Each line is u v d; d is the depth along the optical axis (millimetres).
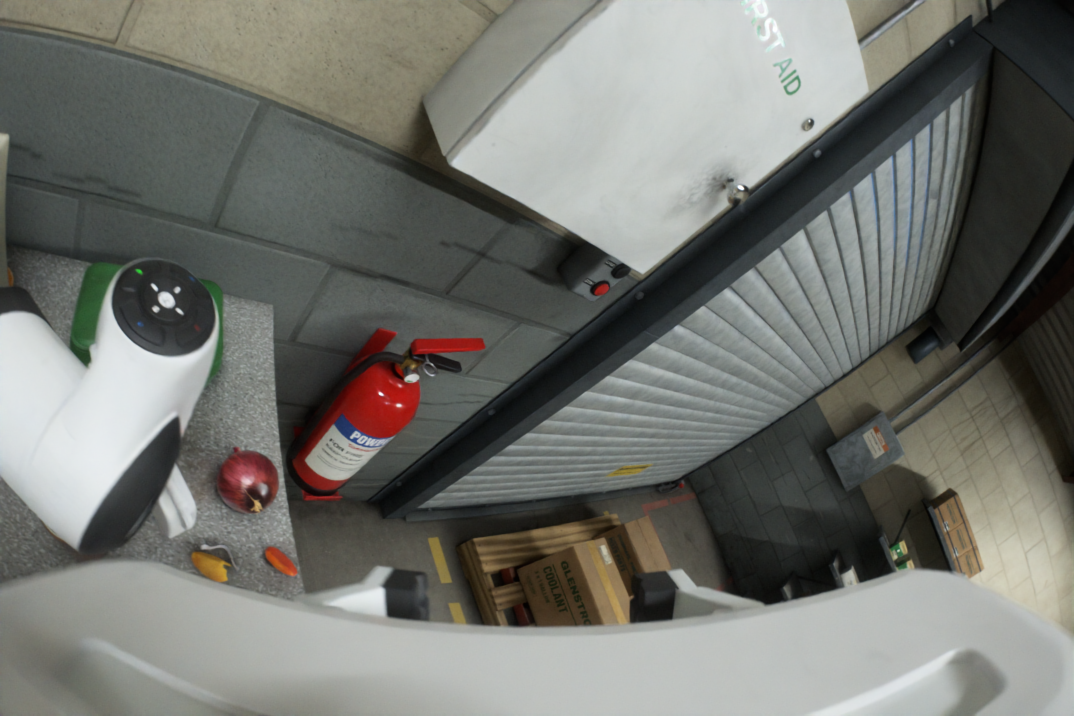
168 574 70
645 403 1475
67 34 174
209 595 67
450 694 52
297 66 369
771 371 1722
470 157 397
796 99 433
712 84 394
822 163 752
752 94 416
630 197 512
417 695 51
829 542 2737
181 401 213
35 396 127
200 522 391
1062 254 1014
